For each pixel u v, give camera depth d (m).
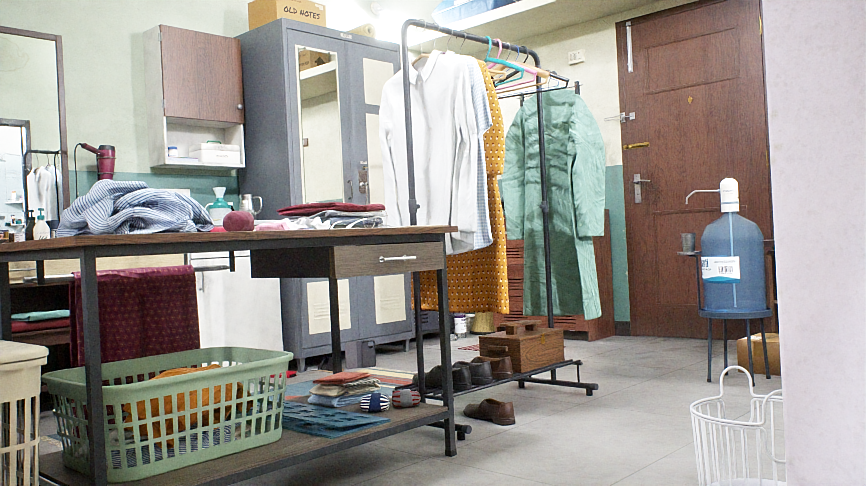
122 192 1.804
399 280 4.699
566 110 3.303
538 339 3.071
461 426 2.575
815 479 0.791
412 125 2.832
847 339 0.766
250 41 4.337
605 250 4.989
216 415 1.982
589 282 3.247
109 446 1.731
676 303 4.745
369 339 4.500
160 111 3.981
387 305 4.614
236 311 3.945
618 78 4.972
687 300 4.695
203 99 4.121
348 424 2.104
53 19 3.752
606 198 5.066
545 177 3.316
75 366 2.201
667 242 4.773
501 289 2.728
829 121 0.770
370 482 2.168
